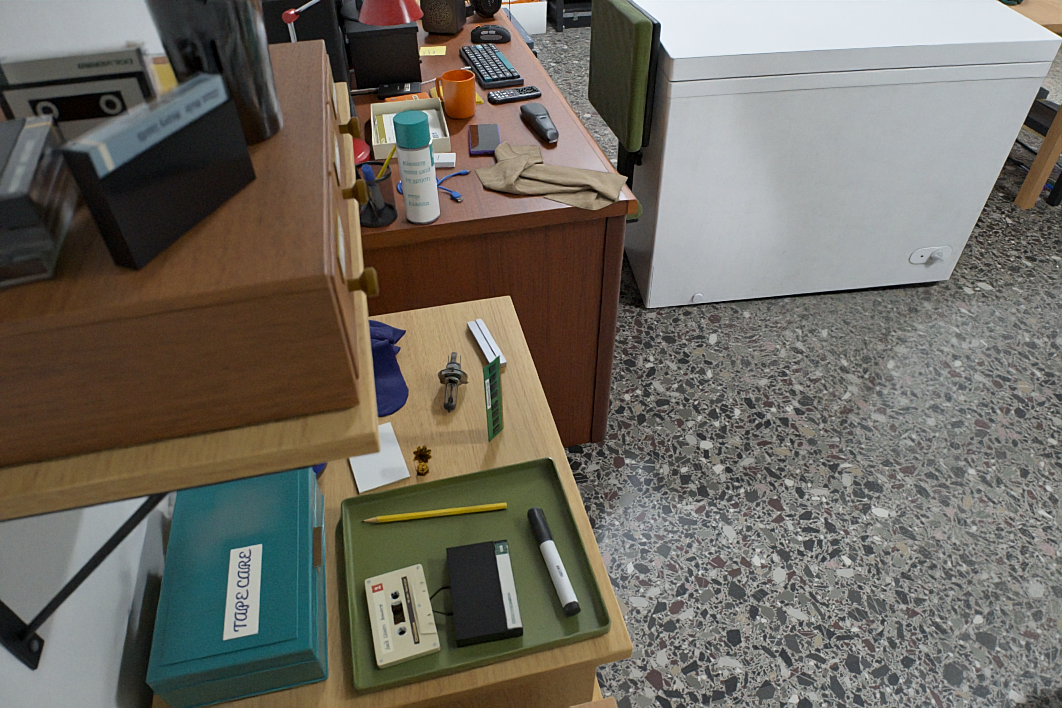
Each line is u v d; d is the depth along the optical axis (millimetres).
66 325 346
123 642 658
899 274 2324
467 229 1336
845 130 1909
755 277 2261
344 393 422
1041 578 1559
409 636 698
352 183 652
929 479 1779
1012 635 1459
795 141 1917
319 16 1416
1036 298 2352
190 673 610
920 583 1558
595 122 3437
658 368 2103
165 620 647
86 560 617
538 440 911
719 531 1671
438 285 1423
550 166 1468
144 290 354
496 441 910
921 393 2013
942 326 2242
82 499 398
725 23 1875
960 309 2308
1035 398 1992
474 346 1051
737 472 1805
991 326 2240
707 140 1885
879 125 1909
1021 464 1810
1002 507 1709
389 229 1301
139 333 359
